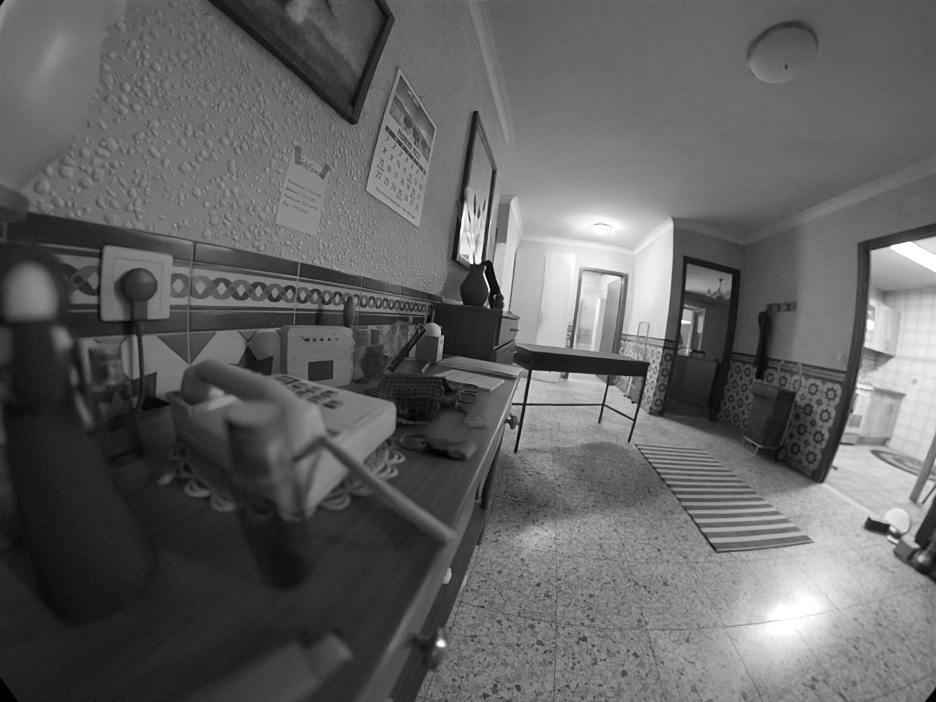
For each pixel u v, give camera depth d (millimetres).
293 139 322
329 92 331
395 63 478
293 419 146
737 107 838
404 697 246
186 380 161
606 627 524
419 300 942
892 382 1311
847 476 973
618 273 4278
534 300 4216
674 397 3884
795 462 1306
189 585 62
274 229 347
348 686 51
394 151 597
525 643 499
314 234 434
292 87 276
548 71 1112
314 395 258
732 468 1471
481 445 297
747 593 490
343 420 222
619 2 570
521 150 2067
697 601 536
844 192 845
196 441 149
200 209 221
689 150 1397
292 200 364
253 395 152
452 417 372
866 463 1055
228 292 292
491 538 969
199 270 242
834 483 949
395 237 715
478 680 386
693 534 887
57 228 76
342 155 441
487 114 1316
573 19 725
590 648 461
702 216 2267
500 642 503
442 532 132
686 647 387
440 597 500
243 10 137
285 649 52
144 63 88
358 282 599
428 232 912
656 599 592
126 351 161
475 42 895
